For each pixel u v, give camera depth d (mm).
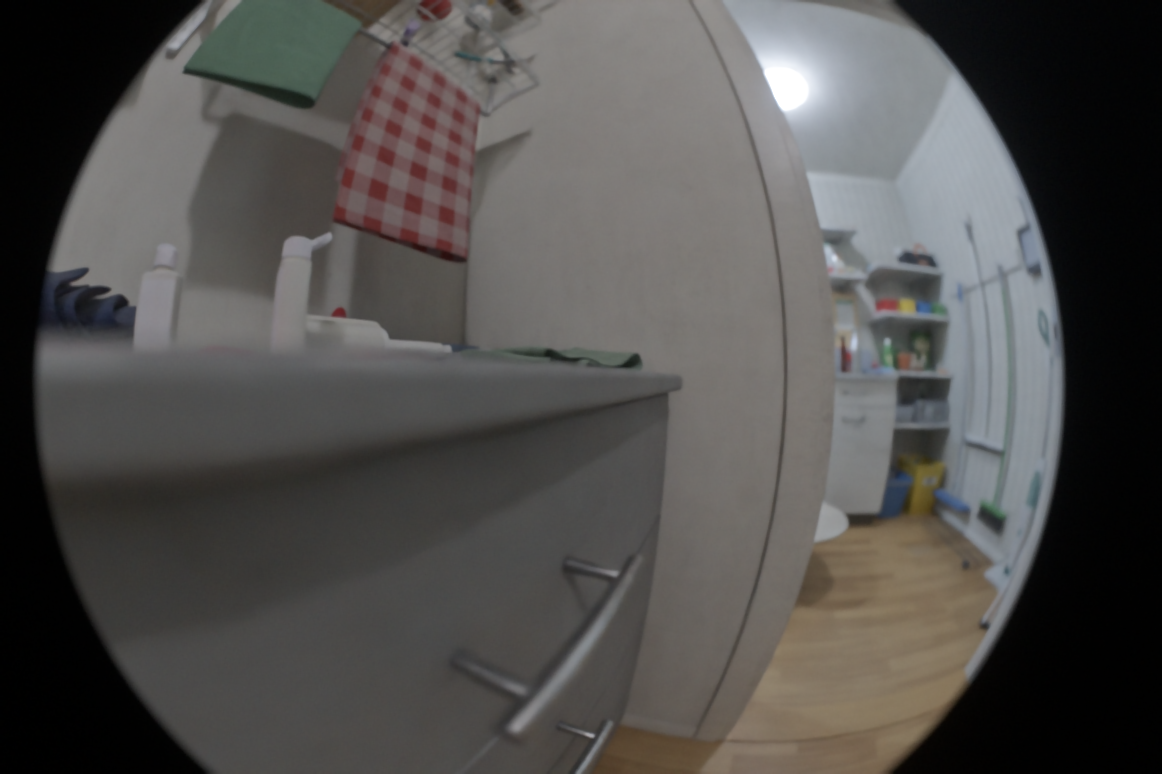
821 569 1046
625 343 555
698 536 493
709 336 487
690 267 496
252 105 240
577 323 596
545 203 623
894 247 1455
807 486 398
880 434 1248
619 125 537
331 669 57
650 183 518
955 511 840
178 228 208
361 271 495
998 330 536
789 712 413
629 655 406
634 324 546
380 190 343
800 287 400
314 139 361
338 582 67
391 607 80
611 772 382
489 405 93
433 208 416
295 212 370
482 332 702
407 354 72
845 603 763
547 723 172
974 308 747
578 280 593
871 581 812
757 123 397
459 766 89
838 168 1526
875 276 1512
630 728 518
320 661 55
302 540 60
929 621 399
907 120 687
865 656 465
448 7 309
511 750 129
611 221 558
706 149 462
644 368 540
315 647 55
